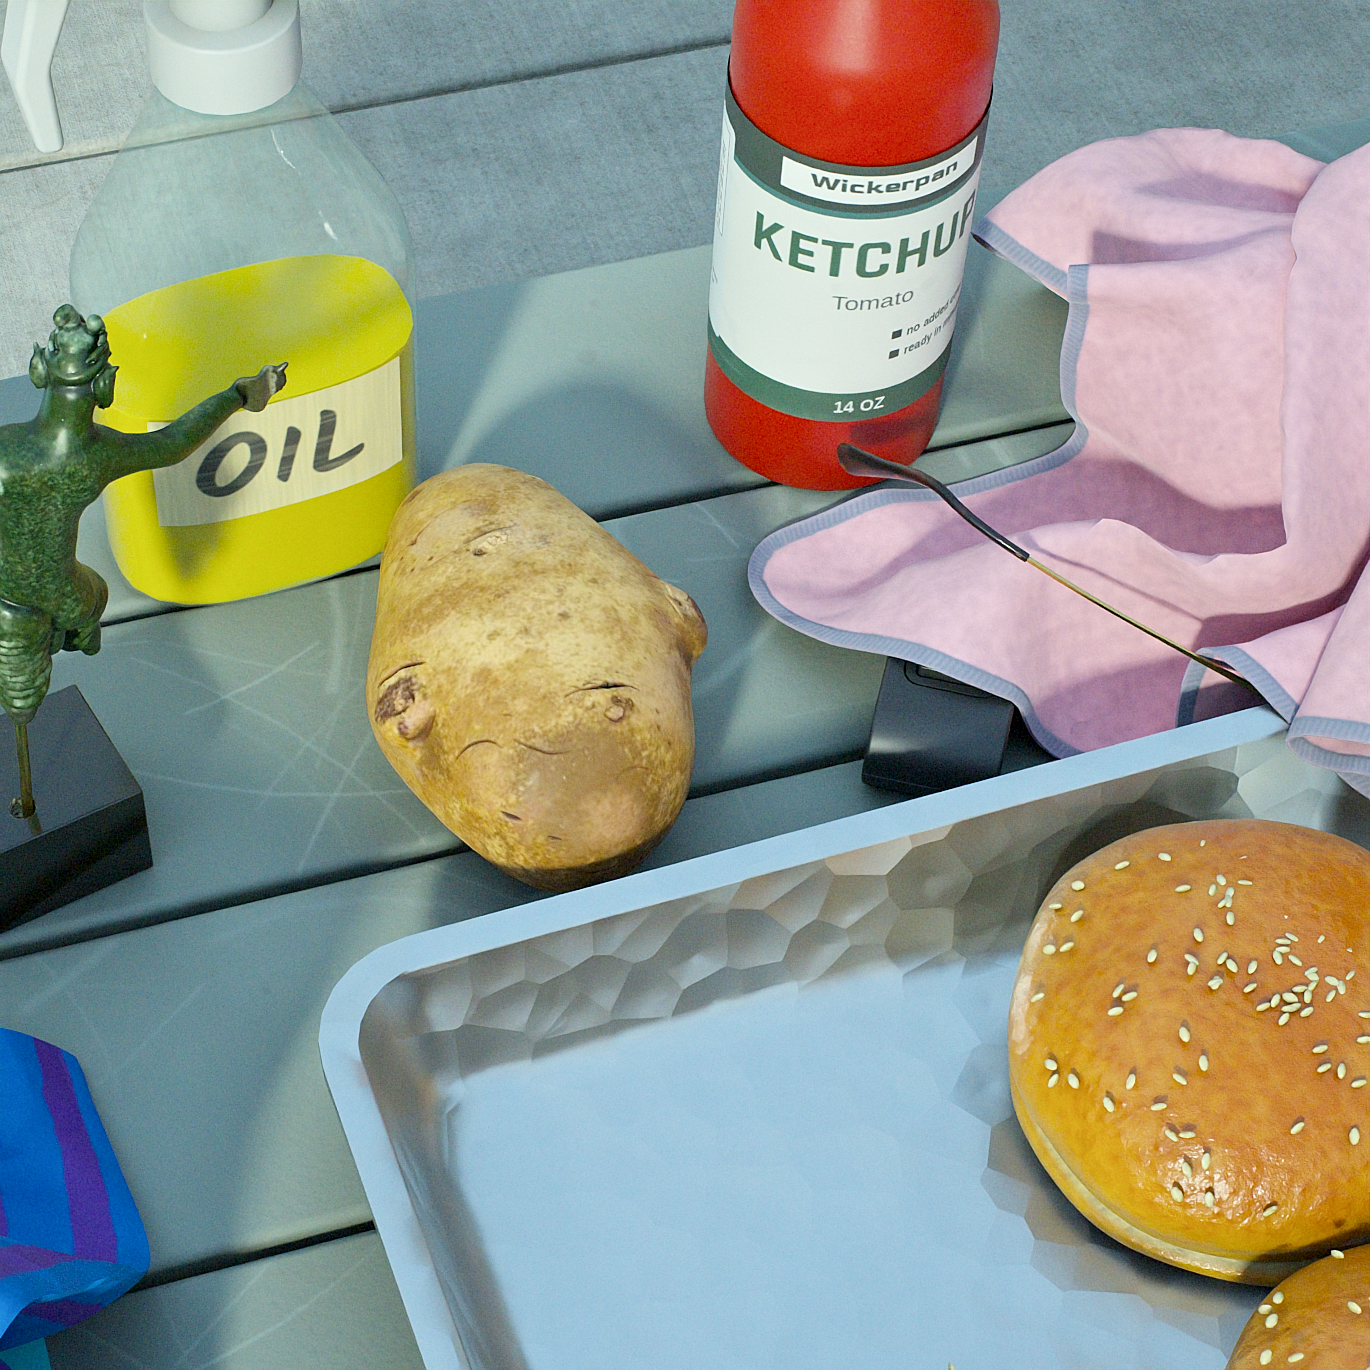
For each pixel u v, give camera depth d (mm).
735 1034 702
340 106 1827
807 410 784
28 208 1755
